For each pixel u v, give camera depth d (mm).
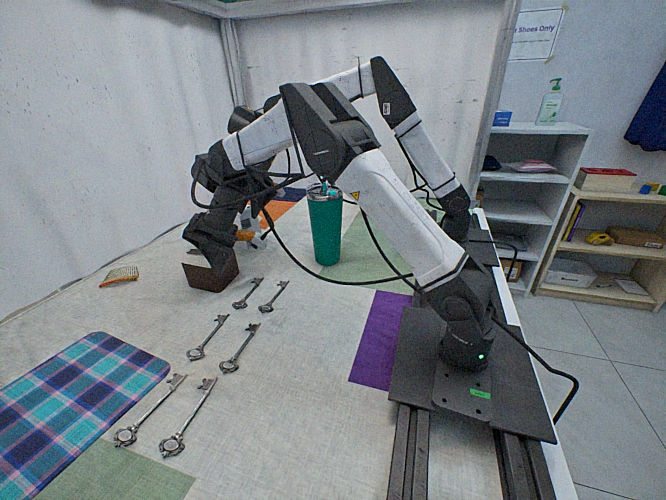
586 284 1678
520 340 430
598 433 1062
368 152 376
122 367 490
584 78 1428
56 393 450
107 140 743
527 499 291
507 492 316
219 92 1122
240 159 490
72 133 676
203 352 508
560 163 1494
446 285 361
